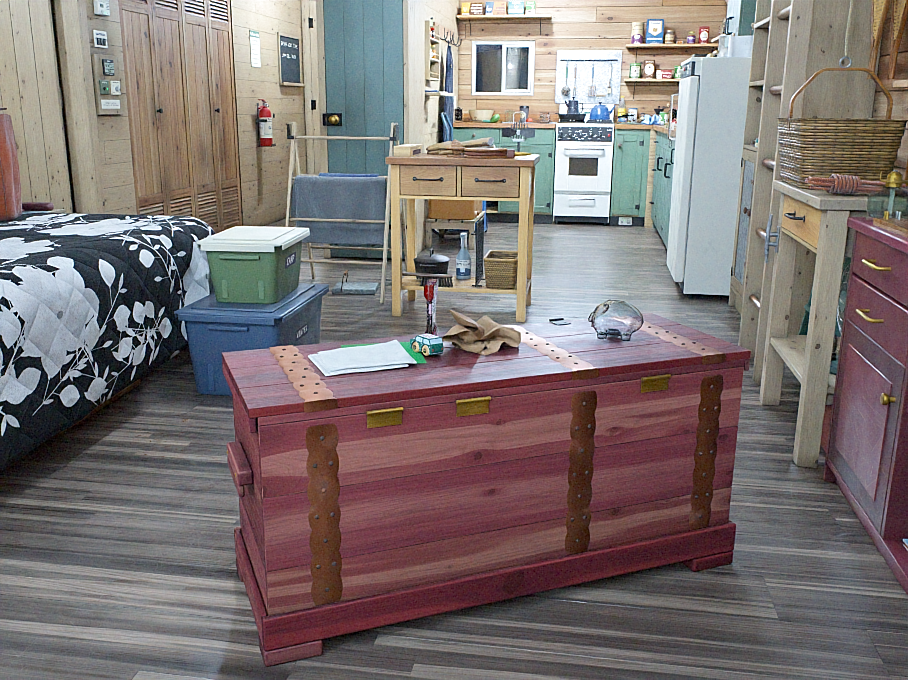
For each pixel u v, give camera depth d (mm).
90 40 4905
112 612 1808
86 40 4846
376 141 5779
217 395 3166
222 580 1933
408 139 5741
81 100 4883
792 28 2985
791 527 2198
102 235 3022
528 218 4160
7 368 2246
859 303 2232
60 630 1745
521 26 8042
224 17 6671
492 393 1683
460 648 1696
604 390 1778
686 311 4533
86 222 3369
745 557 2049
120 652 1676
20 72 4869
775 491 2404
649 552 1913
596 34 7952
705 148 4609
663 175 6514
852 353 2260
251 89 7225
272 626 1614
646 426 1841
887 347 2010
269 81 7612
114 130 5195
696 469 1921
